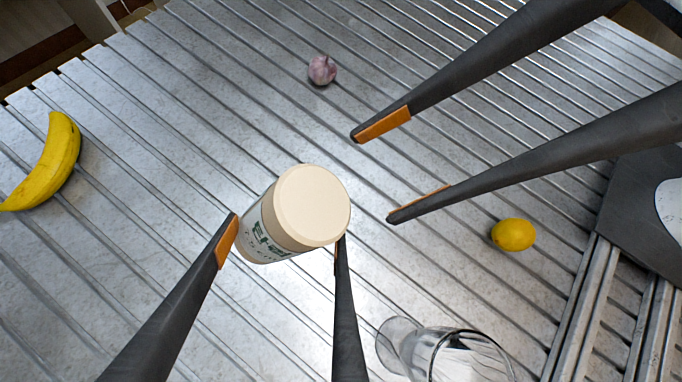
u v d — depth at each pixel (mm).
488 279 440
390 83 565
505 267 451
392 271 428
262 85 525
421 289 434
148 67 509
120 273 381
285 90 527
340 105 529
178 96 494
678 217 459
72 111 460
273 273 405
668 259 451
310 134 498
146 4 1544
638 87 652
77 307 361
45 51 1313
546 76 628
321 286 418
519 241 418
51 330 349
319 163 479
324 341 381
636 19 2063
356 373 80
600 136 89
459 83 123
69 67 489
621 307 455
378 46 599
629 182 499
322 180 118
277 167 467
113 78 492
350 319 95
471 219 475
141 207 417
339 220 116
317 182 117
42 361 345
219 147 468
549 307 436
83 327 354
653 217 478
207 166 453
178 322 97
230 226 138
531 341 425
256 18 586
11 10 1148
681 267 449
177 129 470
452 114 554
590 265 448
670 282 441
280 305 391
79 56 1370
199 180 443
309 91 533
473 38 645
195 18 565
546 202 508
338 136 518
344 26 611
